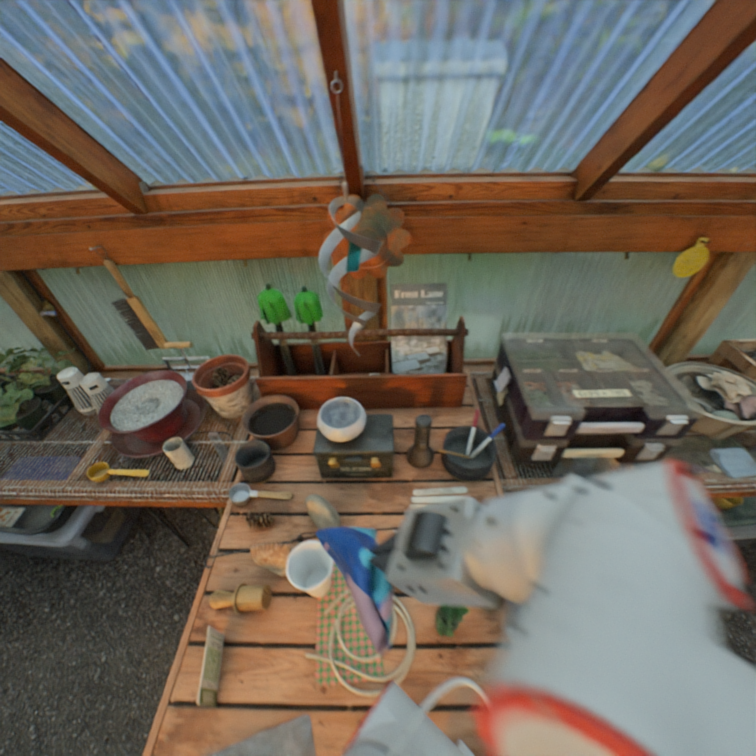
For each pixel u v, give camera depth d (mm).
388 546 379
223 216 926
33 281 1106
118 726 1131
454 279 1128
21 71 582
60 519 1304
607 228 942
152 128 731
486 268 1101
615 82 631
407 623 695
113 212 926
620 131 706
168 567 1535
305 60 589
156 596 1445
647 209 905
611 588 141
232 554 814
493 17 529
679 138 794
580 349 1118
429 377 1059
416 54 584
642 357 1035
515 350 1113
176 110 690
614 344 1101
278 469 991
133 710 1163
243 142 803
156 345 1204
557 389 940
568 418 837
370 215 855
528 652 129
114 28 521
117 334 1280
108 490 953
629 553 157
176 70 594
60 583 1483
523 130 772
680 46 547
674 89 565
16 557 1566
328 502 825
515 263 1088
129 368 1373
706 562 159
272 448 1027
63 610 1401
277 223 940
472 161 868
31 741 1098
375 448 877
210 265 1095
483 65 615
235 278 1126
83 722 1137
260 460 1005
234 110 693
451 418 1119
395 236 891
